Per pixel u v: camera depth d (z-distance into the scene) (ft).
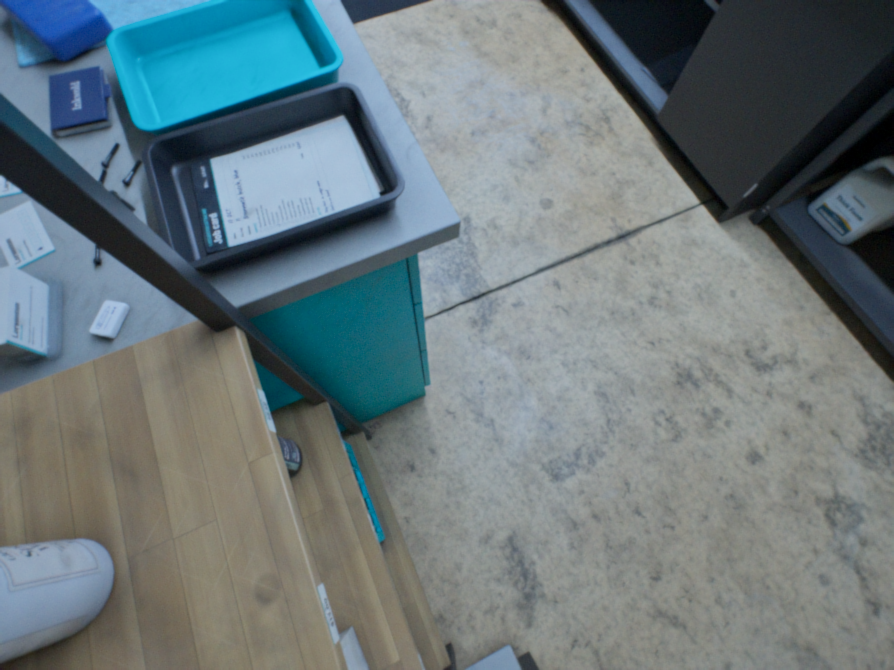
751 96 4.308
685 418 4.466
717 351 4.723
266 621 1.196
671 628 3.822
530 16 6.600
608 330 4.806
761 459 4.326
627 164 5.618
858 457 4.338
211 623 1.195
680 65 5.734
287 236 1.639
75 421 1.387
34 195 0.825
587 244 5.195
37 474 1.330
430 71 6.193
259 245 1.620
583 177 5.545
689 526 4.109
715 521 4.125
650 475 4.268
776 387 4.584
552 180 5.527
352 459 3.717
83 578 1.127
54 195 0.840
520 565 3.988
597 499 4.189
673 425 4.440
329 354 2.533
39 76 2.089
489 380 4.601
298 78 1.916
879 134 4.889
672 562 4.002
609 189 5.479
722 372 4.640
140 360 1.458
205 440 1.366
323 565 2.352
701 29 5.985
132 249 1.030
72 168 0.852
